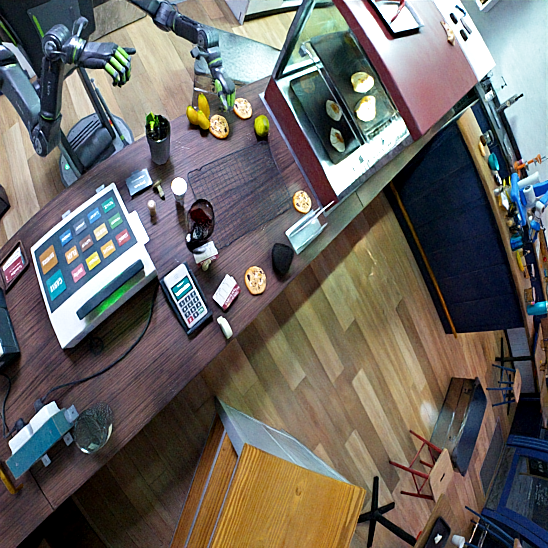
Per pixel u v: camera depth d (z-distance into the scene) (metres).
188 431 1.550
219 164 0.936
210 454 1.352
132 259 0.708
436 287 2.439
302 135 1.009
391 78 0.623
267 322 1.879
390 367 2.280
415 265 2.632
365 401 2.113
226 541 0.749
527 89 2.115
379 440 2.114
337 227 1.132
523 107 2.257
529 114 2.224
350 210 1.179
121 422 0.698
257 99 1.073
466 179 1.839
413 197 2.336
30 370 0.599
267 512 0.820
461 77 0.874
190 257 0.863
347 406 2.036
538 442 2.665
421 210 2.331
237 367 1.743
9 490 0.482
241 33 2.210
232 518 0.772
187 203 0.886
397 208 2.544
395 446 2.177
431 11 0.913
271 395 1.804
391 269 2.468
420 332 2.515
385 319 2.338
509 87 2.309
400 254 2.556
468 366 2.824
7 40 0.493
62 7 0.531
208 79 1.670
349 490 0.957
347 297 2.198
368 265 2.351
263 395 1.782
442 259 2.358
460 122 1.601
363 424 2.072
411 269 2.594
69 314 0.614
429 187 2.153
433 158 2.007
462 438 2.107
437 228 2.266
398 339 2.370
